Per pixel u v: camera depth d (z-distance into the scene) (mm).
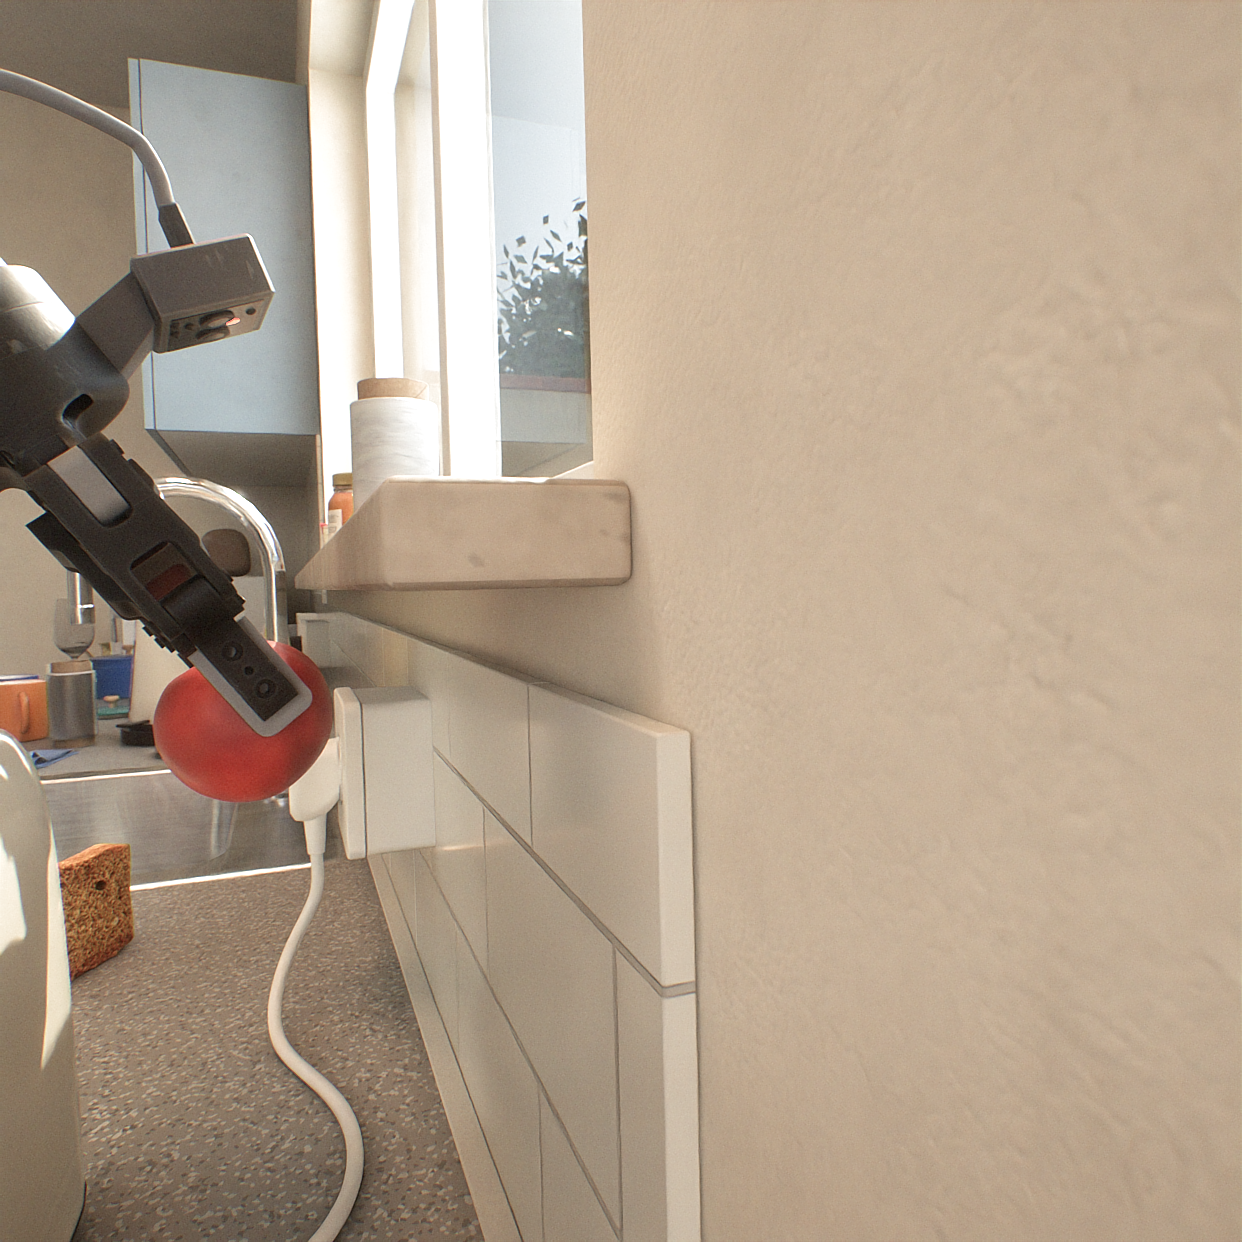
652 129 196
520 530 204
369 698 488
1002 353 104
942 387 114
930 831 119
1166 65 84
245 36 2238
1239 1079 81
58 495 246
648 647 209
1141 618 88
